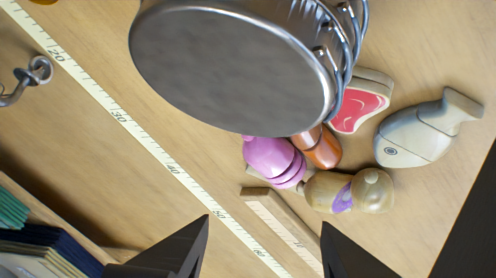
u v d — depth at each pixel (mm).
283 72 458
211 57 468
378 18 543
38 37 708
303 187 750
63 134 2368
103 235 3060
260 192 822
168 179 2406
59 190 2790
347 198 744
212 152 796
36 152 2557
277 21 429
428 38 544
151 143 821
